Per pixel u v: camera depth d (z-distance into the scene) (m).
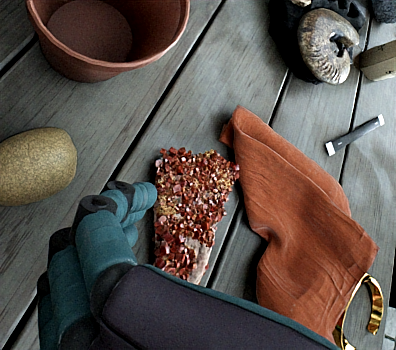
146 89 0.256
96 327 0.082
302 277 0.230
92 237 0.096
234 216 0.257
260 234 0.252
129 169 0.225
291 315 0.207
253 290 0.235
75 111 0.222
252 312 0.072
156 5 0.232
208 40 0.307
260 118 0.275
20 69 0.213
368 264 0.233
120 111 0.238
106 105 0.235
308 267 0.235
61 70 0.209
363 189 0.337
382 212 0.339
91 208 0.109
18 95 0.207
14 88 0.207
